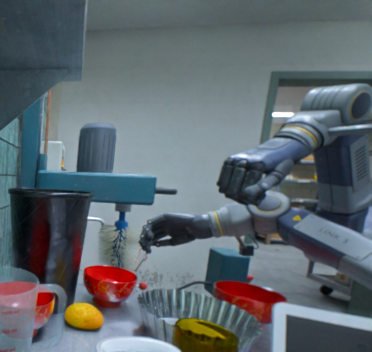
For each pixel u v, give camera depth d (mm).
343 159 491
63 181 981
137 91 2685
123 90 2707
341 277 2996
